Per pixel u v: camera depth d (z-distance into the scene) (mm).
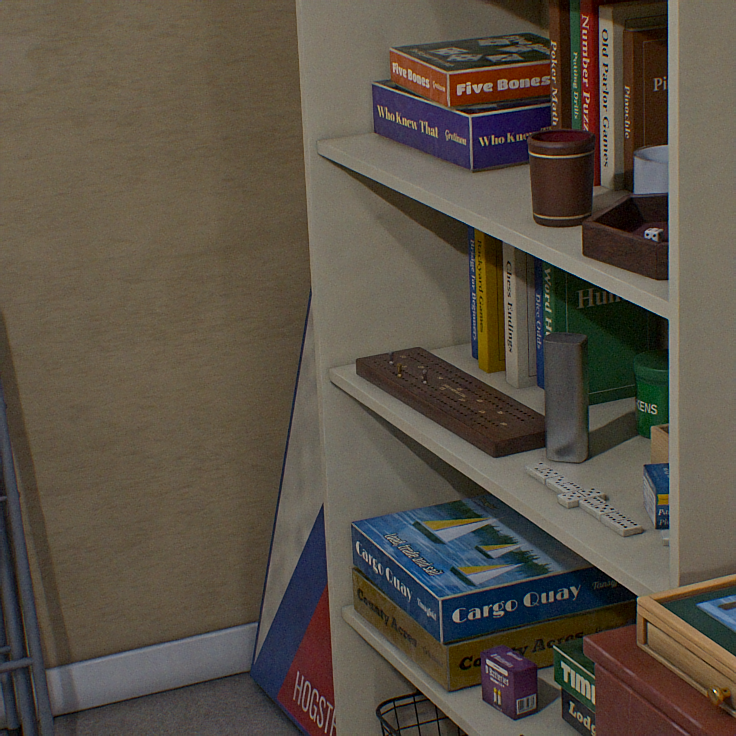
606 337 2815
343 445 3074
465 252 3070
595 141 2597
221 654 3921
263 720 3774
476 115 2684
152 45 3574
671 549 2203
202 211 3689
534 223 2463
